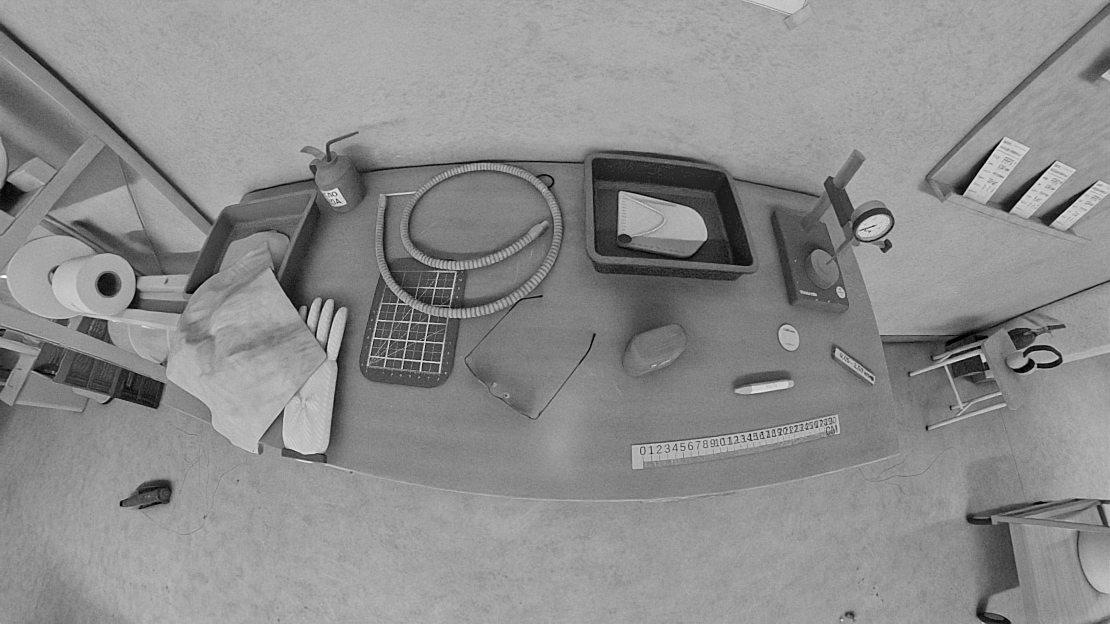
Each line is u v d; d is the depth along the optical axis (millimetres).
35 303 462
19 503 827
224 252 531
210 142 467
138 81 303
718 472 363
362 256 506
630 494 360
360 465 377
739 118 450
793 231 479
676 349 367
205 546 917
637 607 905
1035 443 879
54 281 481
